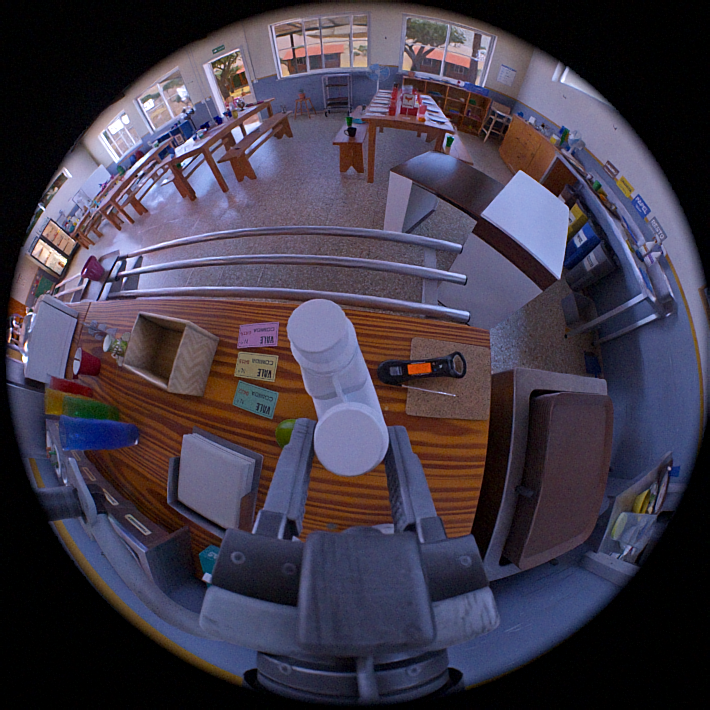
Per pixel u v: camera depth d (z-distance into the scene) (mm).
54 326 283
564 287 1479
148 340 349
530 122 1146
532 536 263
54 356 292
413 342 388
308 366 106
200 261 553
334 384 114
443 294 1260
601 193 703
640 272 516
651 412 562
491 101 1655
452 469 332
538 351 1314
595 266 1079
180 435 343
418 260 1497
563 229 679
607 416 319
